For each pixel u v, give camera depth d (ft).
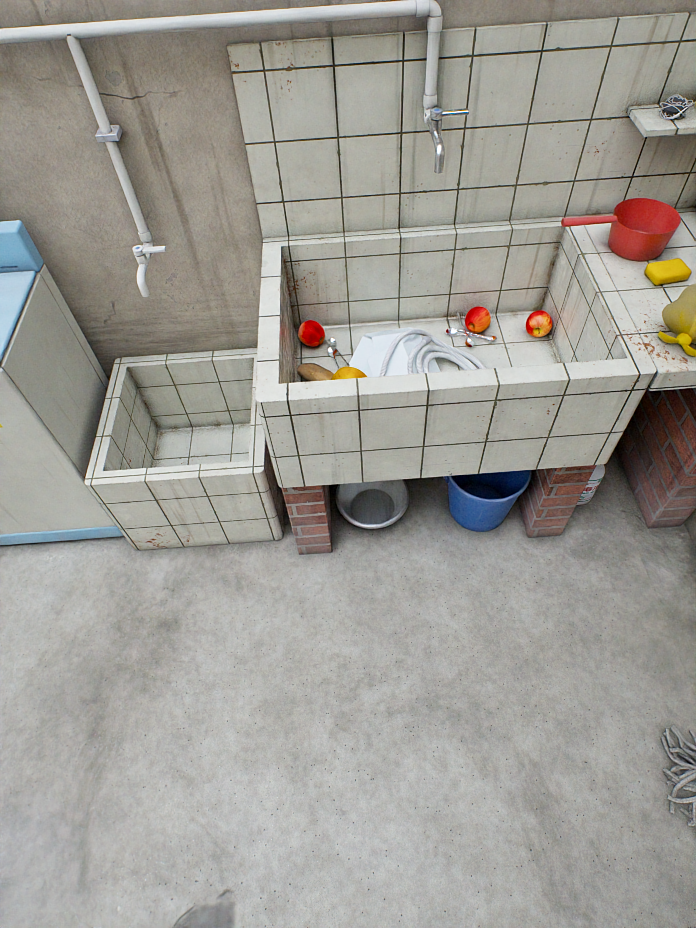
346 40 4.007
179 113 4.351
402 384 4.102
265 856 4.711
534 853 4.653
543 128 4.568
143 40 3.967
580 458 4.871
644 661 5.484
